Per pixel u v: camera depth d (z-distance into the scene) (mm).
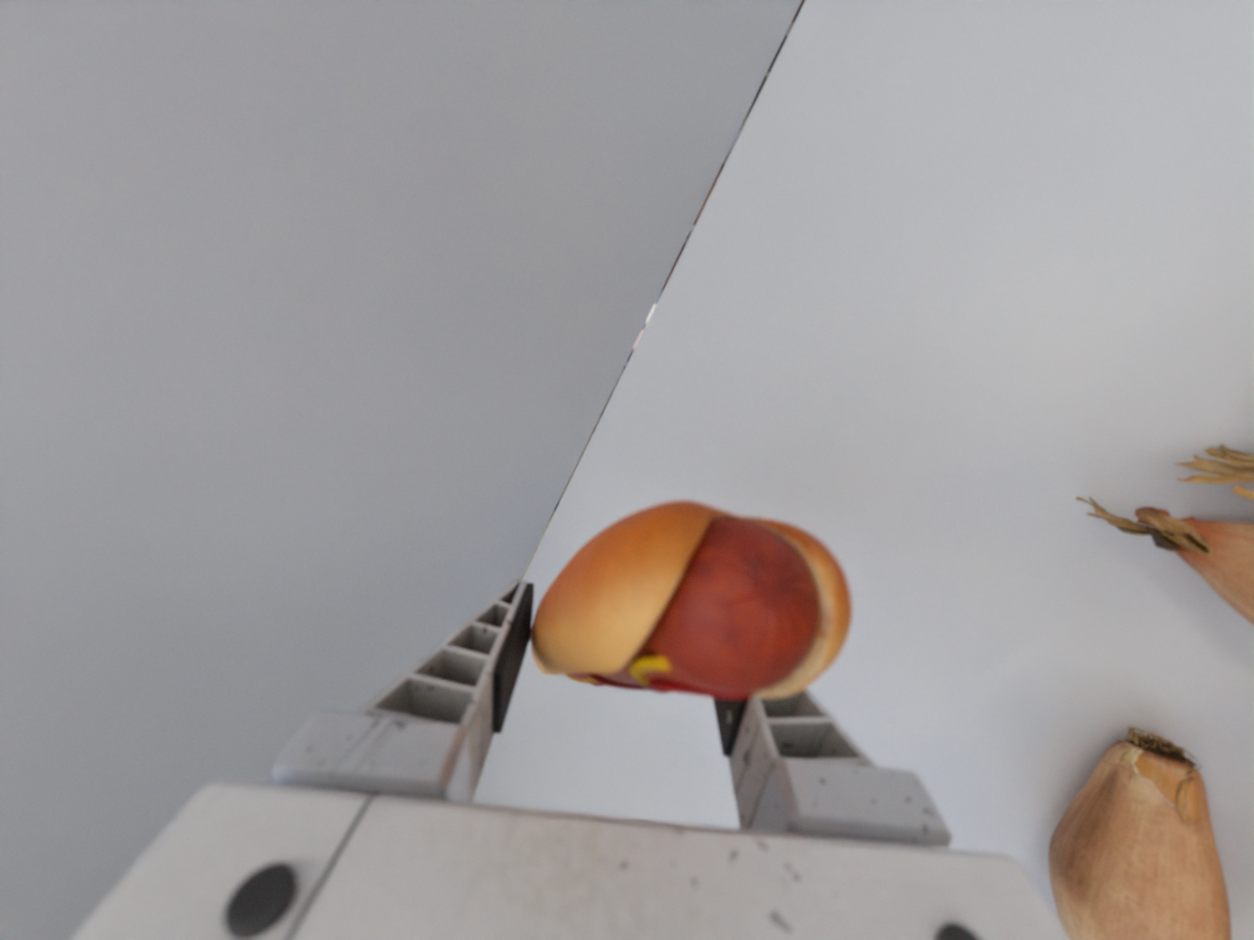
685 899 53
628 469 286
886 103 196
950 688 191
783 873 57
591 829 59
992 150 176
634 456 283
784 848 60
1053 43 165
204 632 190
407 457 210
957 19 181
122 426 133
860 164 203
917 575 196
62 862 208
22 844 189
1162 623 155
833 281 211
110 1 93
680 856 57
